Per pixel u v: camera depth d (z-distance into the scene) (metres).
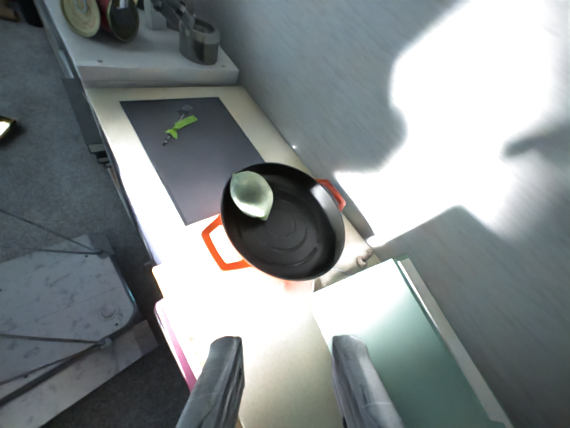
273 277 0.356
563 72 0.249
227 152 0.514
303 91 0.531
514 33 0.266
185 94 0.571
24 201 0.953
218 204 0.433
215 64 0.622
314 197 0.519
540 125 0.274
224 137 0.537
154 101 0.517
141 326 0.769
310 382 0.332
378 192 0.469
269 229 0.437
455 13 0.298
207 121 0.545
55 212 0.972
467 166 0.341
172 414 0.777
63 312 0.651
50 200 0.990
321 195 0.507
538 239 0.308
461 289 0.407
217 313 0.336
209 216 0.413
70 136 1.181
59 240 0.924
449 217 0.383
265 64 0.597
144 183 0.403
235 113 0.604
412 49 0.346
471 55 0.299
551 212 0.291
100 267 0.740
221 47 0.722
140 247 1.020
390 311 0.254
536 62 0.261
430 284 0.448
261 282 0.385
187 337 0.356
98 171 1.136
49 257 0.758
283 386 0.317
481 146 0.322
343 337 0.091
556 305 0.317
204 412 0.064
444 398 0.212
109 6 0.461
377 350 0.277
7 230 0.881
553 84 0.257
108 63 0.474
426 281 0.453
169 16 0.514
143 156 0.432
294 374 0.330
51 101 1.250
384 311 0.261
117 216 1.055
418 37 0.335
